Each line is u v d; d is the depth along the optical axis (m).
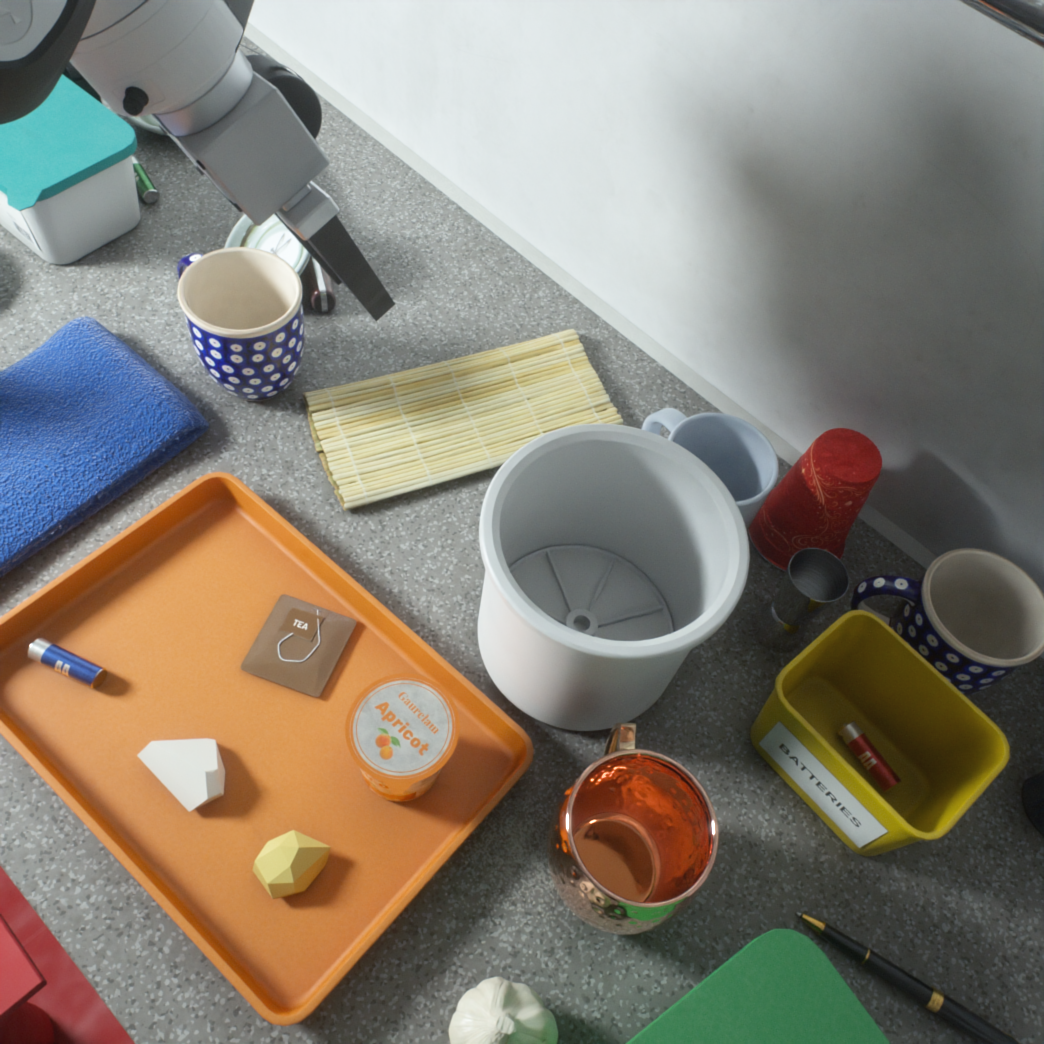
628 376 0.864
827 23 0.606
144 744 0.638
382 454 0.775
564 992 0.595
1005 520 0.728
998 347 0.651
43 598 0.662
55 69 0.438
